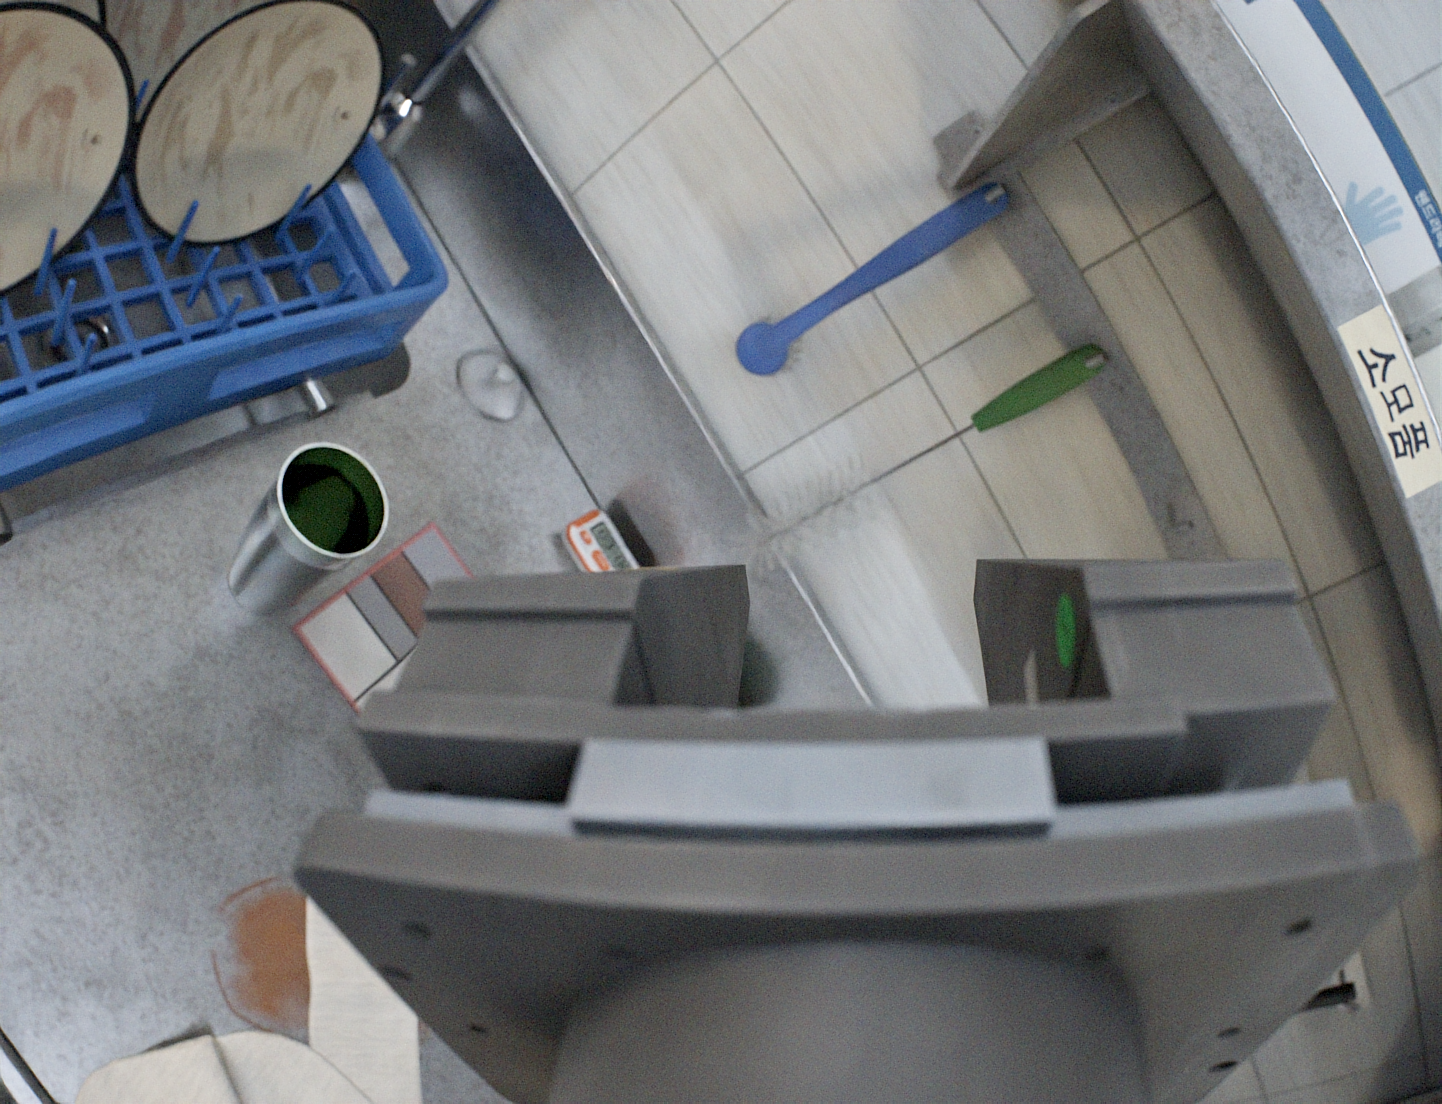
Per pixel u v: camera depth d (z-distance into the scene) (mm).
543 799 88
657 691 104
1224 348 552
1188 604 84
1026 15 535
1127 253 565
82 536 481
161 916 428
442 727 80
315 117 621
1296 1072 695
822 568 784
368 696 85
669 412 784
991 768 69
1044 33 534
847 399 716
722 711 78
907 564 741
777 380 741
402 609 651
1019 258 601
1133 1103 58
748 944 66
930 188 620
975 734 73
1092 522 648
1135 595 85
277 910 485
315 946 490
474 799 86
